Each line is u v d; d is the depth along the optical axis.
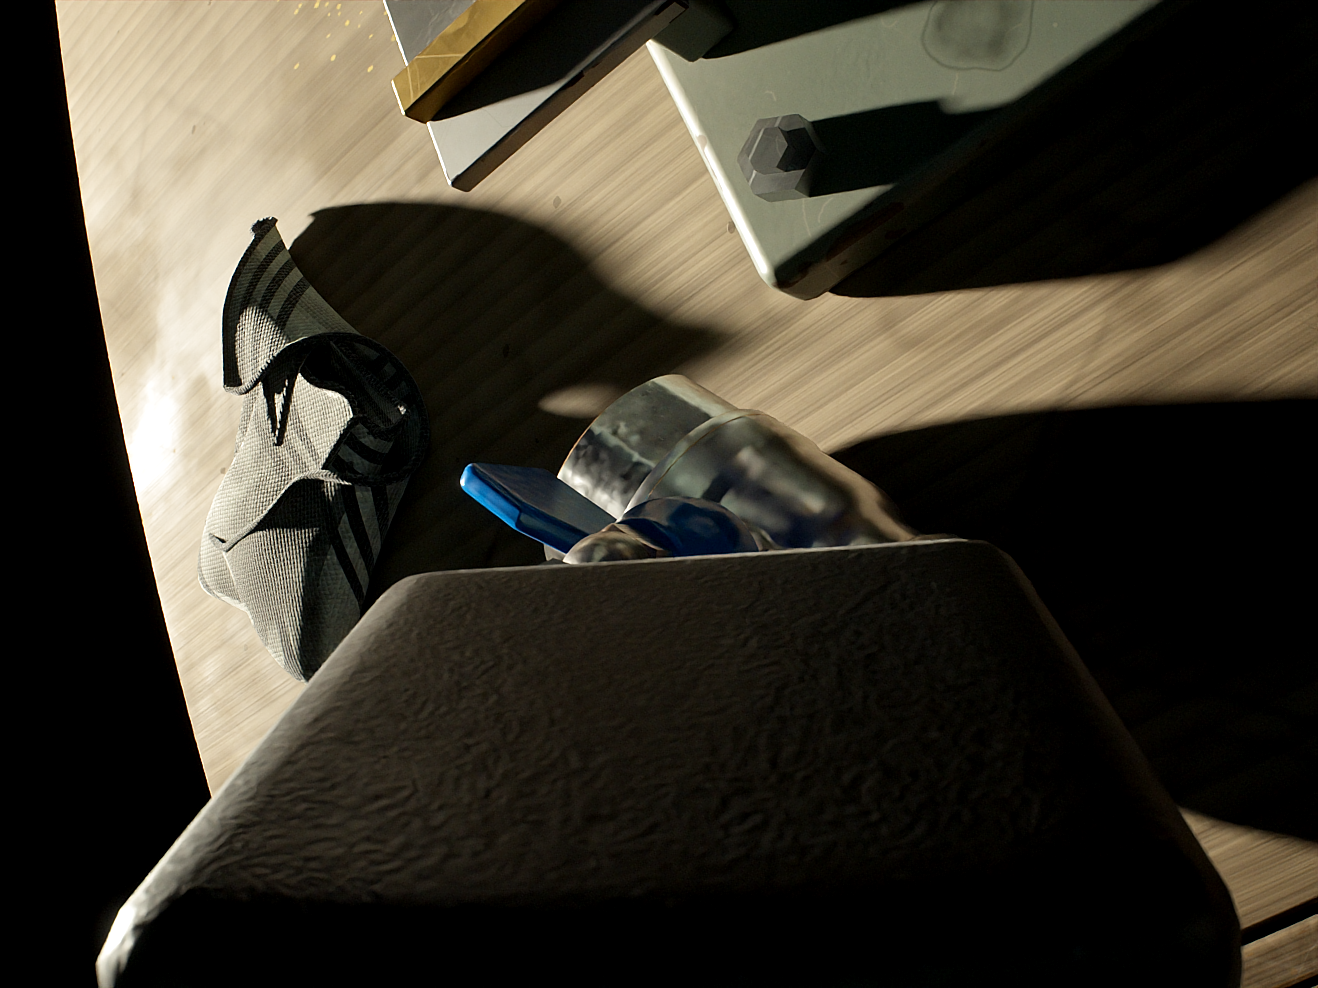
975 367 0.206
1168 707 0.182
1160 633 0.184
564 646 0.051
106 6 0.384
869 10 0.205
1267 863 0.171
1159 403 0.188
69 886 1.799
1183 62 0.190
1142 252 0.192
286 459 0.287
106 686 1.769
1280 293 0.179
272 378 0.275
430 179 0.282
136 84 0.364
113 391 1.831
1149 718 0.184
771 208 0.212
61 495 1.893
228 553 0.287
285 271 0.287
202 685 0.311
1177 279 0.188
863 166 0.203
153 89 0.357
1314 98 0.177
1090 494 0.193
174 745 1.658
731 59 0.219
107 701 1.765
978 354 0.206
